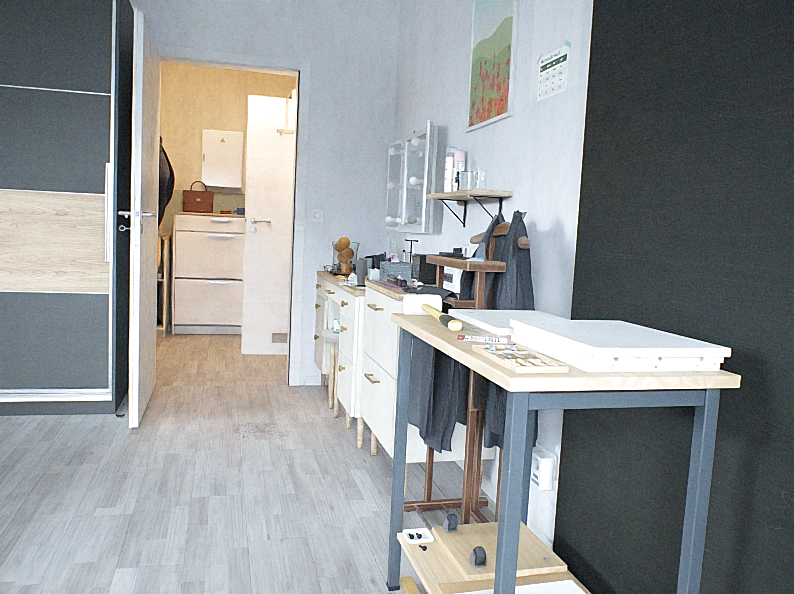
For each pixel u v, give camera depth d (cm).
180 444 309.9
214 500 249.6
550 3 227.3
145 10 390.9
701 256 142.6
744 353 130.1
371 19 424.3
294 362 433.6
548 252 225.1
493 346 131.4
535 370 115.6
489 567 170.4
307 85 417.2
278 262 525.7
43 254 337.2
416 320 176.5
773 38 124.5
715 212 138.8
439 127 343.0
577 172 207.7
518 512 116.9
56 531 218.1
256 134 511.2
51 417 340.2
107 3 332.3
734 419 132.2
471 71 297.4
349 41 422.3
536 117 236.0
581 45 206.8
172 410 364.4
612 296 175.0
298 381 435.6
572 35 212.3
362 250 438.7
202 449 304.7
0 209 330.1
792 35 120.3
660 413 154.7
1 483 254.1
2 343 336.7
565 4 217.1
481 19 287.0
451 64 326.8
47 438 308.1
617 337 129.9
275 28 410.3
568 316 211.1
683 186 148.7
